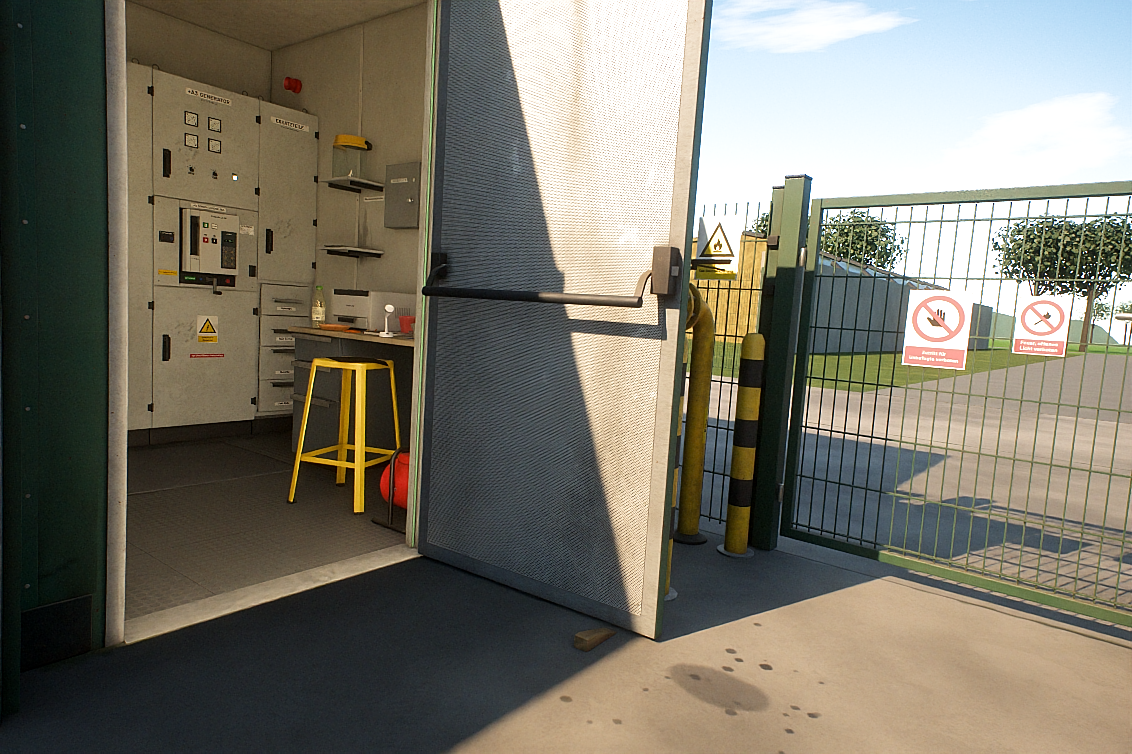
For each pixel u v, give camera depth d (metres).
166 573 2.332
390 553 2.612
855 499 3.910
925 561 2.594
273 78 5.035
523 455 2.284
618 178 2.036
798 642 2.113
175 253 4.119
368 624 2.049
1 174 1.424
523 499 2.291
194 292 4.222
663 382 1.980
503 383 2.321
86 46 1.683
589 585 2.153
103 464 1.799
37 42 1.613
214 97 4.196
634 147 2.002
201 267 4.179
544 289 2.207
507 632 2.050
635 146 2.000
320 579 2.339
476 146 2.347
